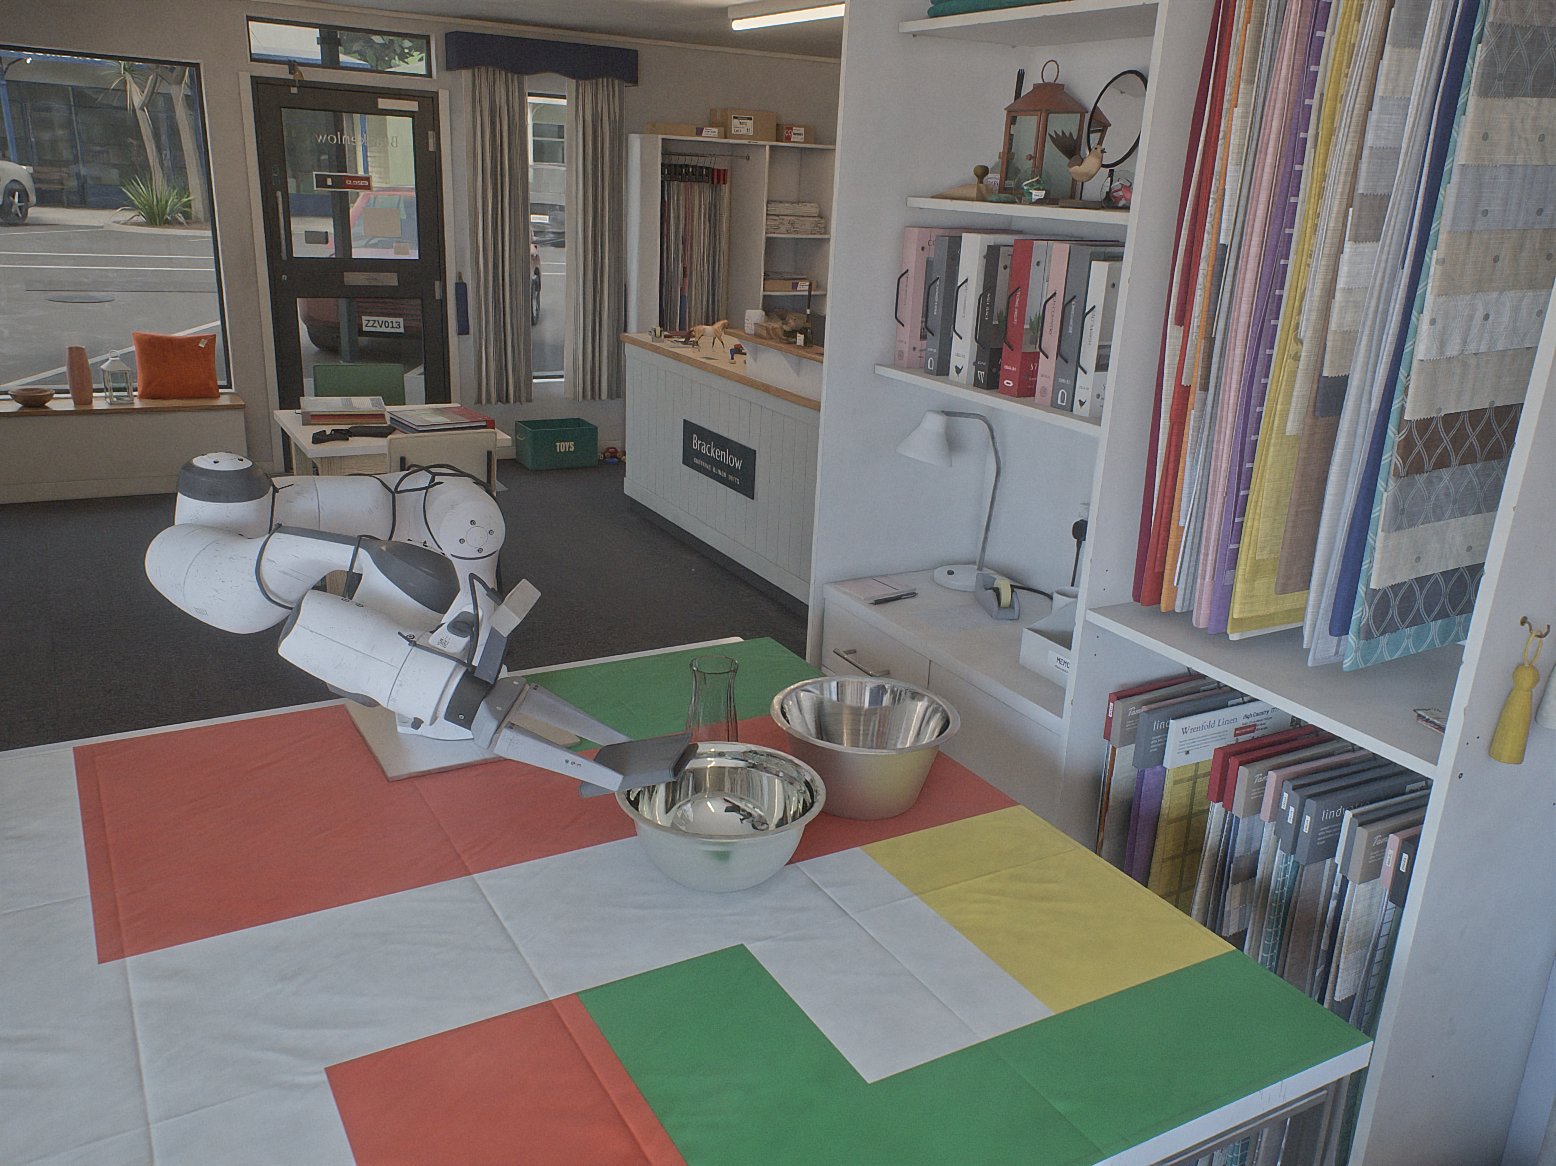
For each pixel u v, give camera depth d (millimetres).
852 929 1496
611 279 7596
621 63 7169
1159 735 2003
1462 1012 1716
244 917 1465
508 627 1250
